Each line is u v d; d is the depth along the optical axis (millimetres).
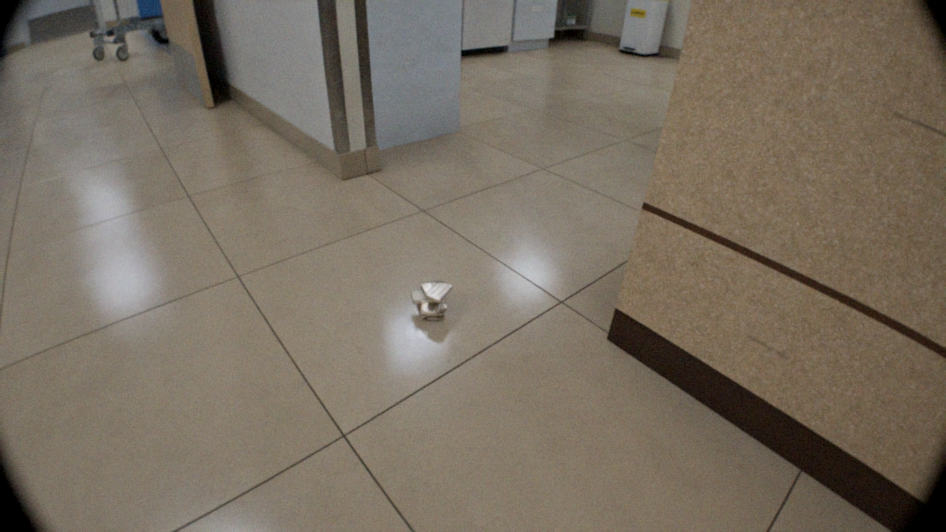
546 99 2734
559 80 3188
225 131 2098
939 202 471
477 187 1660
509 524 670
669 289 838
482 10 3642
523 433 808
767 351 723
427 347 978
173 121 2230
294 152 1887
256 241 1304
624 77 3393
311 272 1189
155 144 1952
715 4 606
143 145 1942
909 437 570
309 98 1665
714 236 733
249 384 872
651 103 2779
